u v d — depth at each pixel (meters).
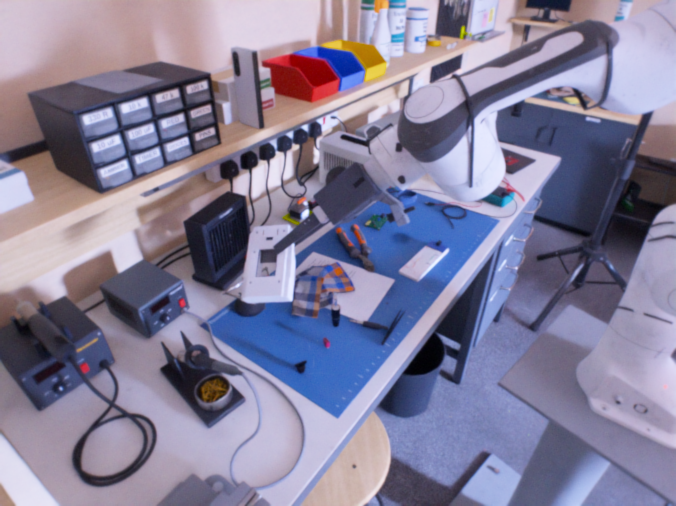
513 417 1.787
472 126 0.502
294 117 0.983
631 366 0.799
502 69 0.497
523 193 1.470
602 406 0.851
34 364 0.746
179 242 1.238
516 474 1.584
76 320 0.832
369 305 1.021
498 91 0.488
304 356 0.899
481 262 1.164
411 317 0.992
